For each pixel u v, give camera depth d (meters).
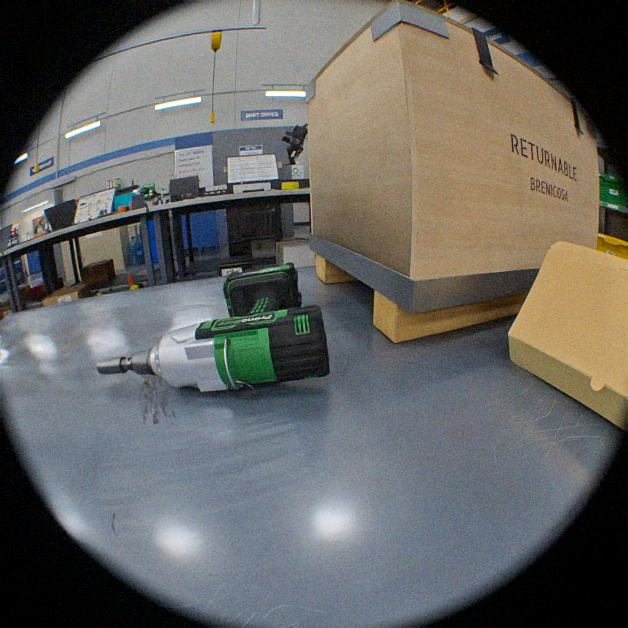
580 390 0.223
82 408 0.262
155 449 0.226
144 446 0.227
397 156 0.325
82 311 0.577
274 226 3.794
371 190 0.406
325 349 0.292
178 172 3.926
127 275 2.802
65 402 0.266
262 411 0.288
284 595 0.113
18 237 2.582
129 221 2.219
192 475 0.204
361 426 0.263
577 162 0.378
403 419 0.267
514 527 0.131
